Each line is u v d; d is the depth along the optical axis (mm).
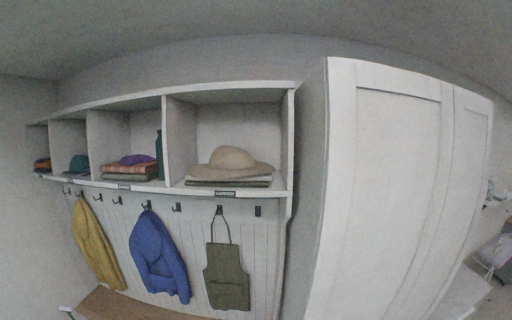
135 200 990
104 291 1146
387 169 362
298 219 664
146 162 786
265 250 1016
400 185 366
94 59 819
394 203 373
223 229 1006
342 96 337
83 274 1049
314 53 855
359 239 390
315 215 434
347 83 332
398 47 776
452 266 403
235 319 1141
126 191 985
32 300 413
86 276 1077
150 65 897
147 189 654
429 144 347
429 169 356
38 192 782
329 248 388
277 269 943
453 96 315
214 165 704
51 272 723
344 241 392
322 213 385
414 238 386
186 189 645
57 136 716
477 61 521
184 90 582
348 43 833
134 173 712
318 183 421
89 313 825
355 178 368
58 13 302
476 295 458
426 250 383
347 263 402
